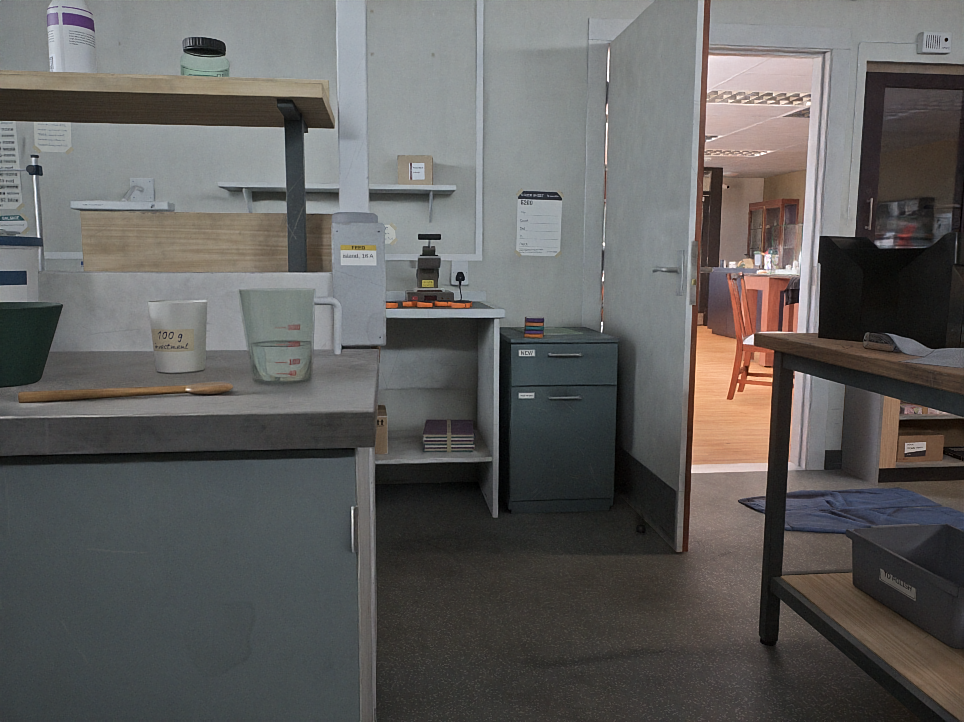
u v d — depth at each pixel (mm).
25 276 1162
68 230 3535
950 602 1784
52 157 3488
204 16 3483
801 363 2023
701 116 2708
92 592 846
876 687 2011
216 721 880
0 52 3409
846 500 3559
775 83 6638
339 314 1050
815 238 3972
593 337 3328
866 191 3994
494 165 3714
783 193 13594
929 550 2179
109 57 3461
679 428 2866
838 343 1914
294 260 1393
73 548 837
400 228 3702
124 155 3521
